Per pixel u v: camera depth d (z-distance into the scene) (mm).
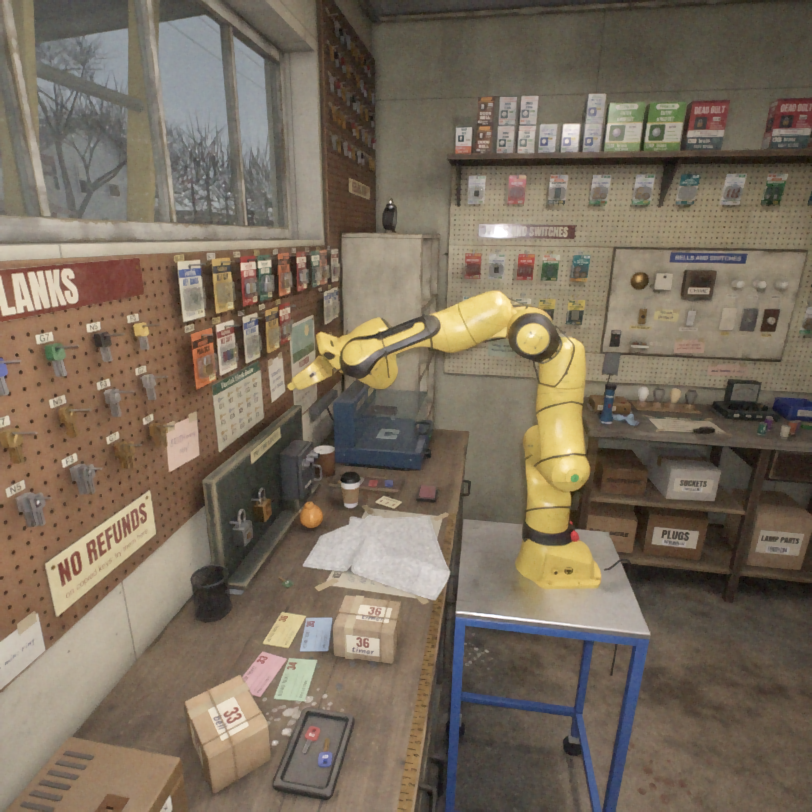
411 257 2214
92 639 955
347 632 1065
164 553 1158
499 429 3119
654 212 2612
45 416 801
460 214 2773
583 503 2616
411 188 2791
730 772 1801
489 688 2124
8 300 721
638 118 2300
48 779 693
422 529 1562
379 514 1651
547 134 2379
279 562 1404
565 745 1841
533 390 3011
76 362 851
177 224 1323
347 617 1090
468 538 1549
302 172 1998
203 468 1259
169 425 1033
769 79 2382
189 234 1378
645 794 1727
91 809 657
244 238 1679
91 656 955
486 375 3032
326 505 1702
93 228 1049
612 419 2537
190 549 1262
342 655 1086
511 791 1731
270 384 1614
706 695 2104
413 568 1364
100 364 904
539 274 2797
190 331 1167
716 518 3054
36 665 835
